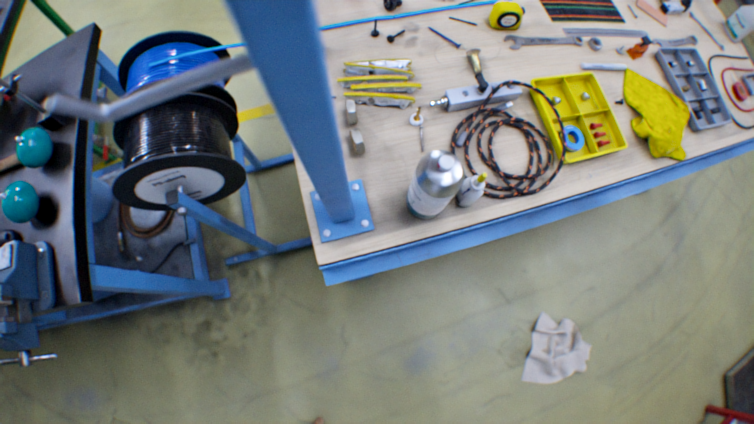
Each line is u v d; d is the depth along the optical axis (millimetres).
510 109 660
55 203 573
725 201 1584
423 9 711
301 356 1370
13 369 1244
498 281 1458
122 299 1207
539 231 1510
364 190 615
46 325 1154
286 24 151
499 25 688
